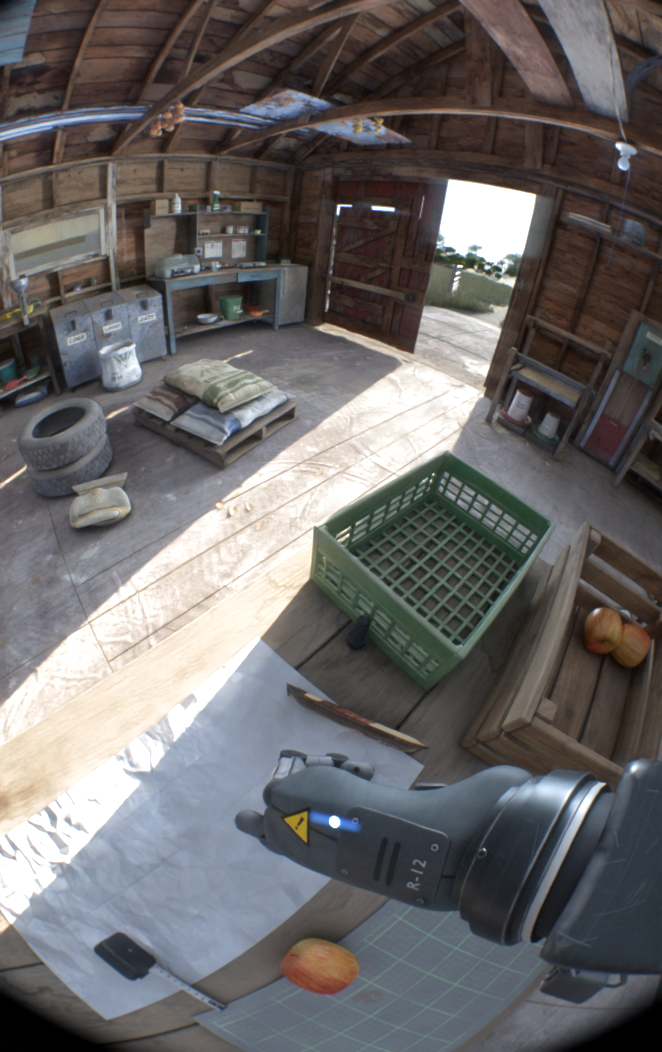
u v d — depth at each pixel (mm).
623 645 421
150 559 1416
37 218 1628
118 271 2654
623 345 2033
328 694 417
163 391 2098
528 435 2665
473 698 423
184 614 1251
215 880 207
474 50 665
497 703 352
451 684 439
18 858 124
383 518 617
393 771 342
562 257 2093
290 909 191
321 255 3726
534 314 2560
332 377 3063
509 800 67
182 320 3687
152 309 2706
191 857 224
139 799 264
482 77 801
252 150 2648
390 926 175
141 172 2109
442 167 2213
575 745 229
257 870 227
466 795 80
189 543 1516
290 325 4329
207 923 156
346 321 4163
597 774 213
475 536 668
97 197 1983
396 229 3041
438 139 2080
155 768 301
